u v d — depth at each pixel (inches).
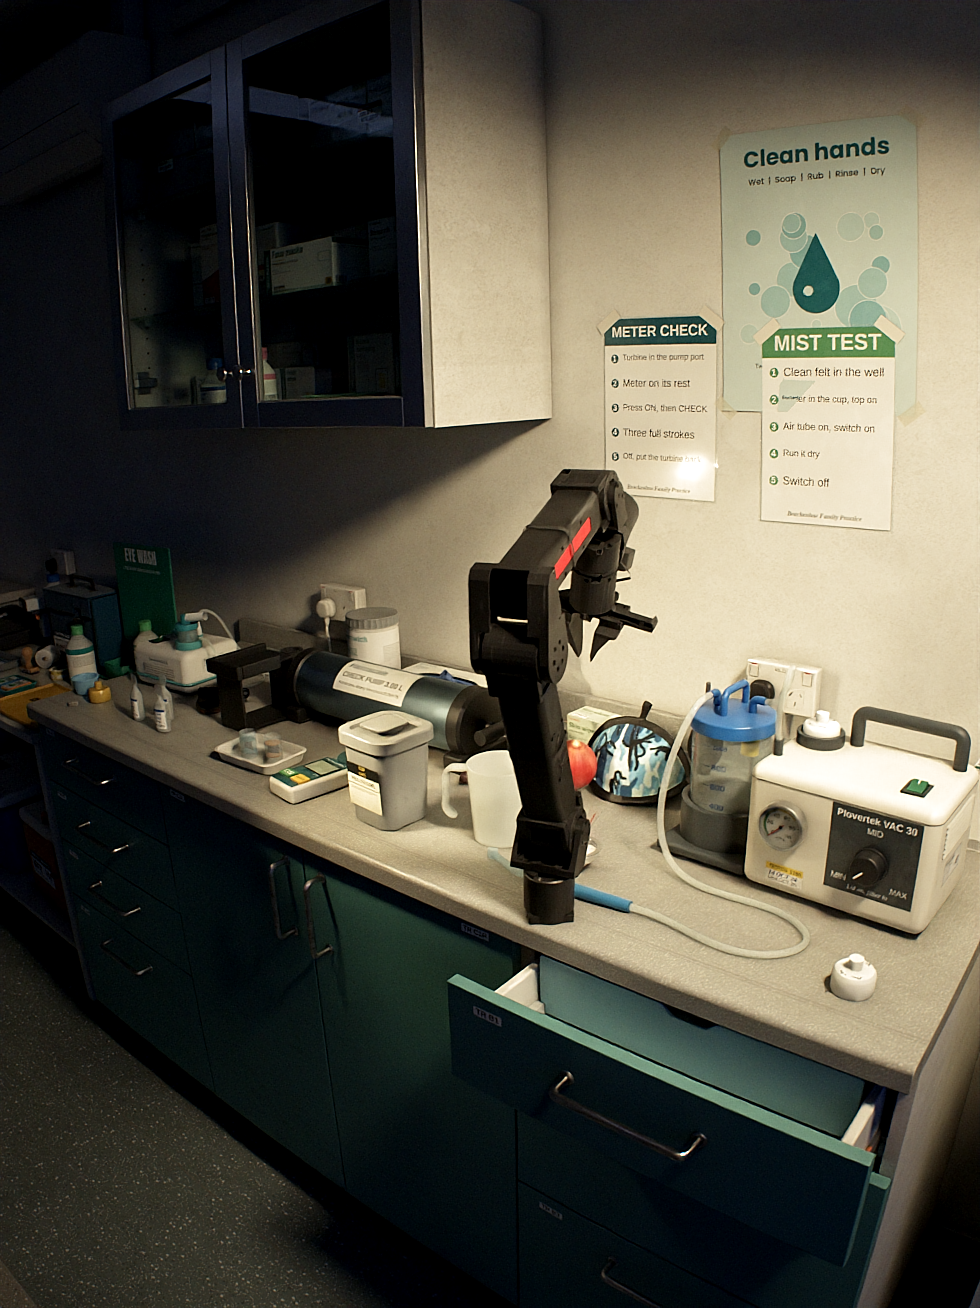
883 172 45.59
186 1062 75.20
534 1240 50.80
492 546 69.87
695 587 59.93
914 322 46.93
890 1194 35.97
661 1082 34.82
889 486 50.21
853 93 45.30
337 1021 57.66
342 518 79.60
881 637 52.75
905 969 38.24
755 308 52.48
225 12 73.89
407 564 75.97
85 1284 59.30
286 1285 60.29
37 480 115.67
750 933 41.81
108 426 100.99
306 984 58.85
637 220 55.72
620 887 46.33
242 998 65.15
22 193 97.21
